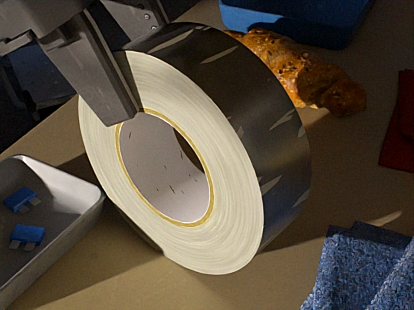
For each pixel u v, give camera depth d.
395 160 0.459
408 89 0.529
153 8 0.366
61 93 2.127
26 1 0.284
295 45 0.513
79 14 0.308
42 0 0.286
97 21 2.709
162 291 0.371
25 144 0.487
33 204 0.422
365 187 0.440
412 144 0.472
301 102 0.502
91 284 0.376
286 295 0.367
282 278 0.377
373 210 0.422
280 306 0.361
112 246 0.401
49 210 0.422
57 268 0.386
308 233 0.406
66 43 0.319
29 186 0.440
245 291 0.370
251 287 0.373
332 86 0.493
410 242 0.369
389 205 0.425
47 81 2.189
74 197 0.424
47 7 0.288
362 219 0.415
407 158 0.460
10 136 2.061
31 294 0.370
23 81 2.196
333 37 0.580
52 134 0.496
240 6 0.654
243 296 0.367
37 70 2.251
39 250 0.393
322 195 0.435
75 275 0.382
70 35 0.313
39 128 0.503
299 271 0.381
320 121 0.504
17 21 0.291
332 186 0.442
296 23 0.586
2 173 0.435
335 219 0.416
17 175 0.443
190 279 0.378
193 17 0.653
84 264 0.389
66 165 0.466
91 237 0.407
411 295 0.334
